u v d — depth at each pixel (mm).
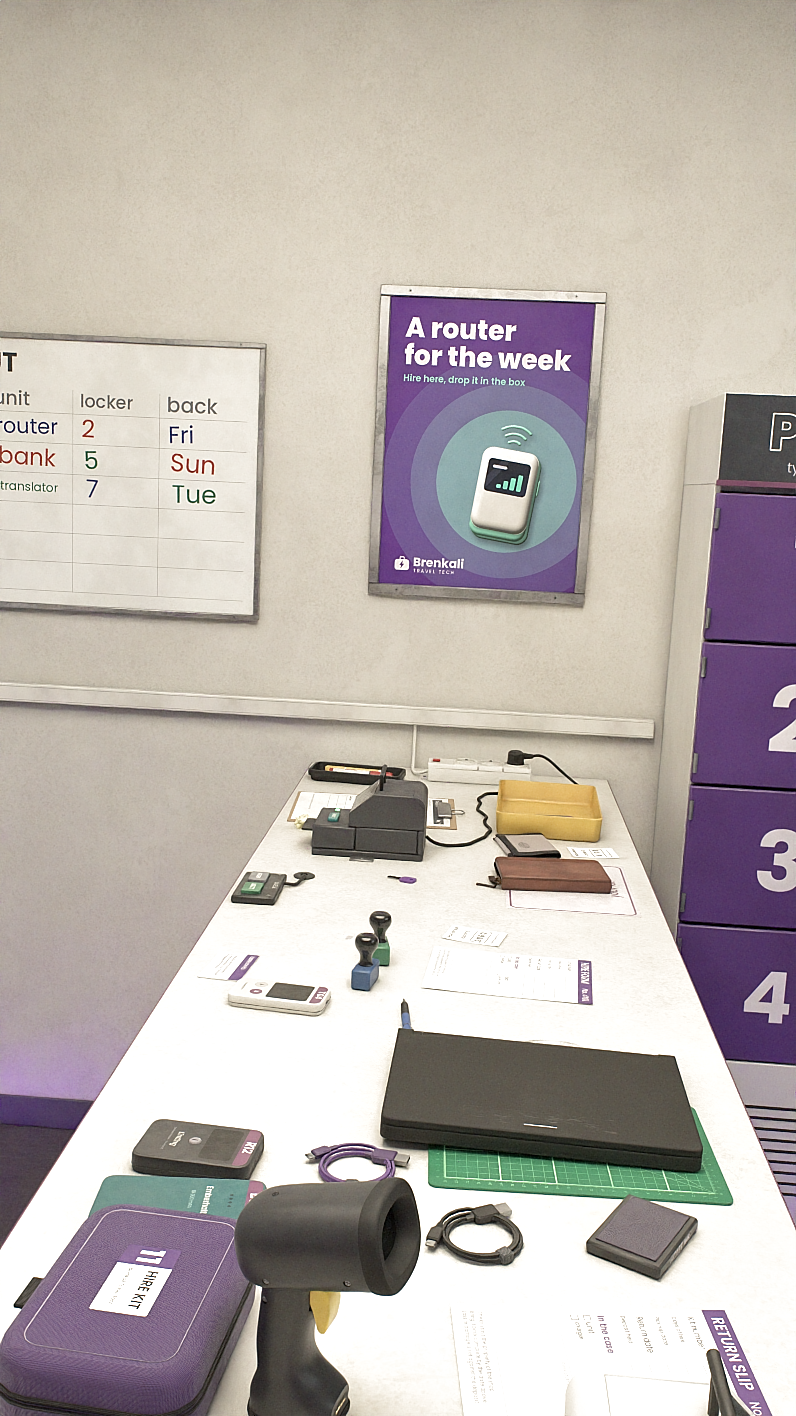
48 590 2806
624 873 2106
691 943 2438
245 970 1609
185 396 2715
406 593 2748
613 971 1670
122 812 2892
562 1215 1101
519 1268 1023
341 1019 1480
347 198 2636
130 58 2620
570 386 2658
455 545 2729
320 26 2585
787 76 2540
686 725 2463
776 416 2266
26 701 2839
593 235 2615
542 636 2759
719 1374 691
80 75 2633
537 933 1800
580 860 2088
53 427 2745
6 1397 814
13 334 2713
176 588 2785
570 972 1656
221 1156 1135
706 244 2603
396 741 2820
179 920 2926
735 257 2603
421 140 2607
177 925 2928
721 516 2301
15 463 2764
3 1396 815
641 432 2673
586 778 2805
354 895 1928
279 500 2749
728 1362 923
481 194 2617
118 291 2700
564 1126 1199
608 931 1822
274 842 2190
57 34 2623
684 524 2632
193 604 2788
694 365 2644
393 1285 789
